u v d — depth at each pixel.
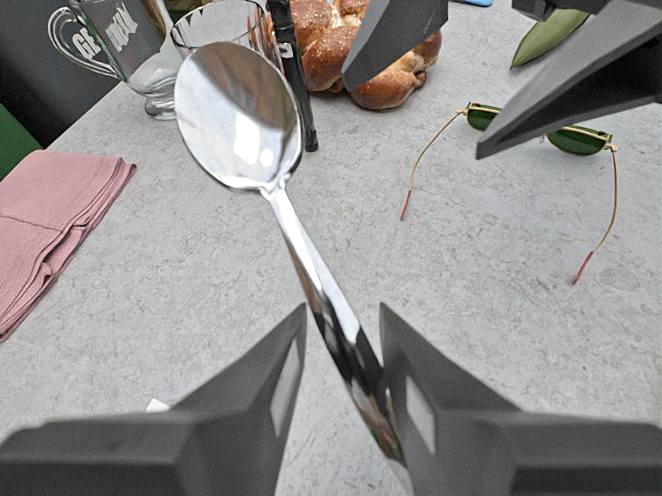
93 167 0.355
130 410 0.232
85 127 0.415
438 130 0.338
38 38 0.650
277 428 0.088
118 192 0.344
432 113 0.353
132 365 0.248
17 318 0.276
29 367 0.257
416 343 0.093
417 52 0.348
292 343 0.099
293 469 0.202
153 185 0.346
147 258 0.298
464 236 0.272
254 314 0.258
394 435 0.113
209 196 0.329
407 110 0.360
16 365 0.259
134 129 0.401
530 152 0.309
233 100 0.135
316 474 0.200
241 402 0.071
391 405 0.113
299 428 0.214
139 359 0.250
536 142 0.315
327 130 0.358
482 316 0.237
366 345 0.113
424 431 0.077
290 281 0.269
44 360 0.259
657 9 0.098
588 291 0.237
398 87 0.337
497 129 0.109
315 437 0.210
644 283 0.235
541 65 0.373
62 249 0.308
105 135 0.401
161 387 0.237
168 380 0.239
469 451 0.057
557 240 0.260
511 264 0.254
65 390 0.244
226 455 0.060
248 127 0.136
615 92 0.131
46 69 0.676
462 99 0.359
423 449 0.080
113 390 0.240
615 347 0.216
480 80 0.372
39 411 0.239
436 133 0.337
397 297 0.252
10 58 0.628
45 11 0.649
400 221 0.287
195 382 0.237
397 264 0.266
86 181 0.349
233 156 0.134
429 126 0.343
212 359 0.244
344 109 0.373
